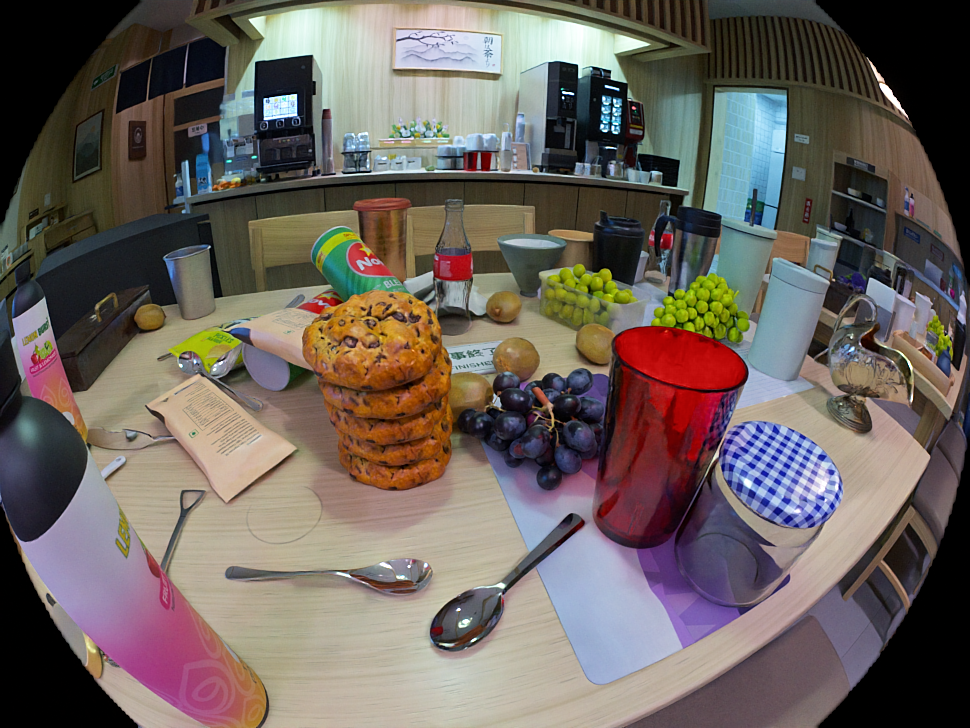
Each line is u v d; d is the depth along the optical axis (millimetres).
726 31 2824
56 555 53
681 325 530
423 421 275
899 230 1802
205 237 916
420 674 178
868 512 246
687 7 2165
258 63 1905
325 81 2771
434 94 3067
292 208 2358
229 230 2294
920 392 521
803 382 459
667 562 240
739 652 173
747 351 538
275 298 673
